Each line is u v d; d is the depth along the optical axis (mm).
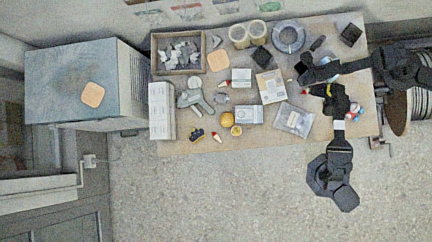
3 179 1778
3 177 1844
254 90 1986
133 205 2778
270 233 2629
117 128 2482
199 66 2036
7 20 1668
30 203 1880
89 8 1665
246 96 1987
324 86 1738
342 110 1572
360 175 2604
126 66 1934
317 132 1917
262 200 2667
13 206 1745
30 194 1875
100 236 2608
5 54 1820
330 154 1476
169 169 2779
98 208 2623
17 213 1770
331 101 1717
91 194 2527
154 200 2763
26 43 2004
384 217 2544
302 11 1975
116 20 1848
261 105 1911
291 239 2605
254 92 1984
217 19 1984
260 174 2692
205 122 1996
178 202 2739
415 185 2545
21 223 1803
